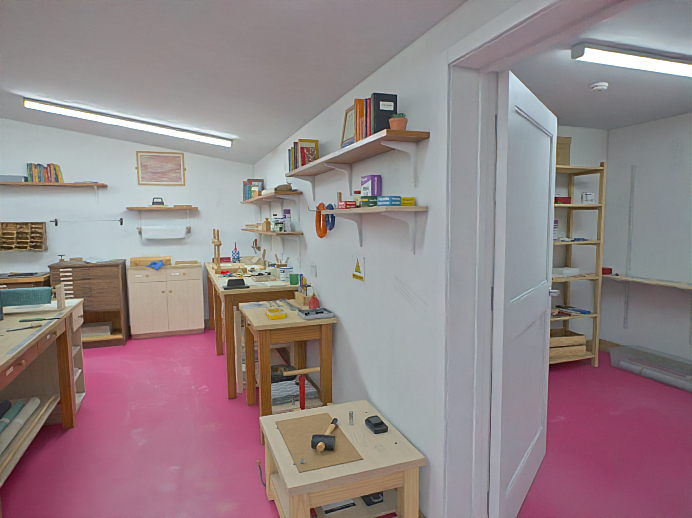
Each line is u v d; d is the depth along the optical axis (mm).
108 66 2750
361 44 1988
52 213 5279
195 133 4380
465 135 1696
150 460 2702
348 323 2814
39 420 2724
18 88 3591
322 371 2956
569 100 3461
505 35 1378
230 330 3562
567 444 2838
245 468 2604
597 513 2176
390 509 1980
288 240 4288
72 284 4953
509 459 2025
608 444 2832
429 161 1825
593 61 2388
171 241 5765
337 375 3067
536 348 2406
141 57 2517
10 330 2471
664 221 4139
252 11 1819
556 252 4537
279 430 2152
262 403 2830
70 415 3123
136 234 5615
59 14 2091
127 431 3078
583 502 2261
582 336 4227
